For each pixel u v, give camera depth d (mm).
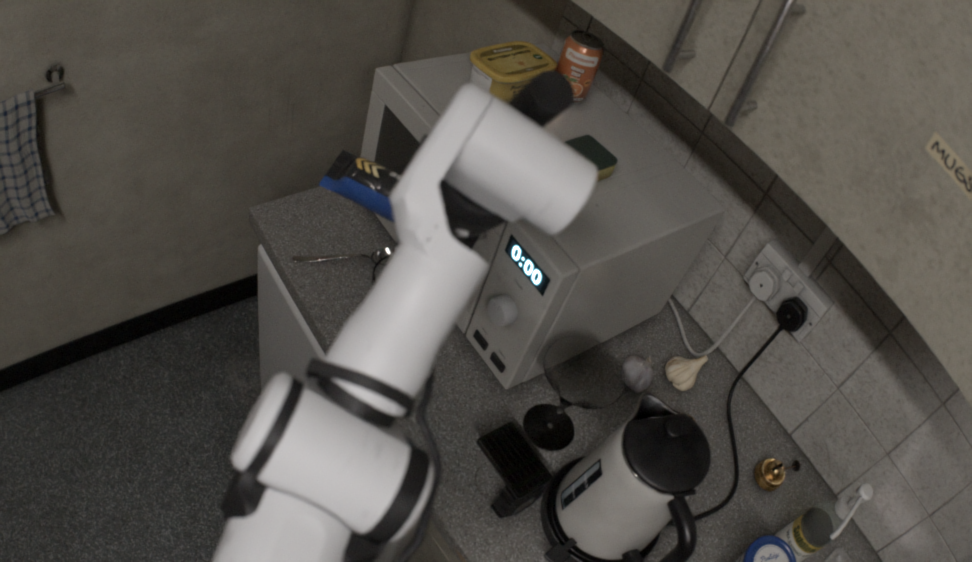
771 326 1073
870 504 962
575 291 880
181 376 1903
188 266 1873
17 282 1471
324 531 432
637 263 939
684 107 1082
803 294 962
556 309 891
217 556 416
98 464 1648
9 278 1442
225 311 2089
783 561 808
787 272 969
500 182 491
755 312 1095
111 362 1863
